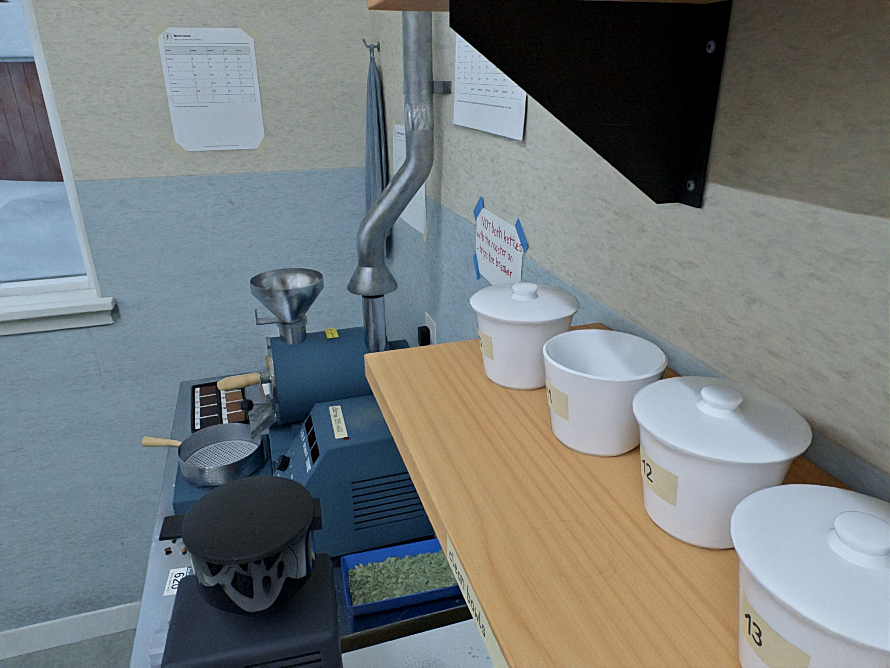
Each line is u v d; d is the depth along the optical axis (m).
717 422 0.328
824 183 0.388
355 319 1.842
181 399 1.631
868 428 0.380
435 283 1.280
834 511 0.260
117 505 1.830
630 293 0.607
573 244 0.704
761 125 0.429
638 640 0.288
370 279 1.131
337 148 1.646
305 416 1.202
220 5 1.448
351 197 1.705
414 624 0.967
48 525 1.788
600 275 0.657
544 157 0.746
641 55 0.459
